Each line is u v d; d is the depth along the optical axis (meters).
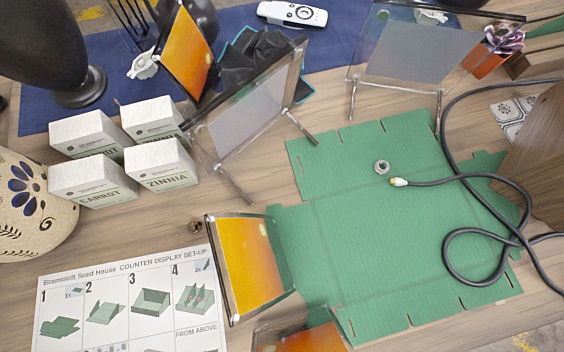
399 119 0.545
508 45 0.516
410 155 0.519
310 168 0.510
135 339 0.418
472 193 0.489
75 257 0.460
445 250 0.452
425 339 0.418
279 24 0.622
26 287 0.444
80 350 0.413
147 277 0.448
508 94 0.568
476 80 0.581
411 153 0.520
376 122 0.543
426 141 0.529
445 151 0.515
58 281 0.446
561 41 0.556
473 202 0.488
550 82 0.579
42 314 0.430
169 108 0.436
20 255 0.391
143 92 0.570
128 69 0.590
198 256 0.459
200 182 0.504
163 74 0.585
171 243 0.467
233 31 0.625
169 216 0.483
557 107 0.461
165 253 0.461
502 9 0.650
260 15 0.618
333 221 0.476
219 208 0.488
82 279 0.447
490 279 0.438
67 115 0.552
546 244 0.465
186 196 0.495
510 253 0.458
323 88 0.574
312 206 0.486
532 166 0.411
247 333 0.421
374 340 0.418
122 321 0.427
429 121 0.544
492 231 0.470
